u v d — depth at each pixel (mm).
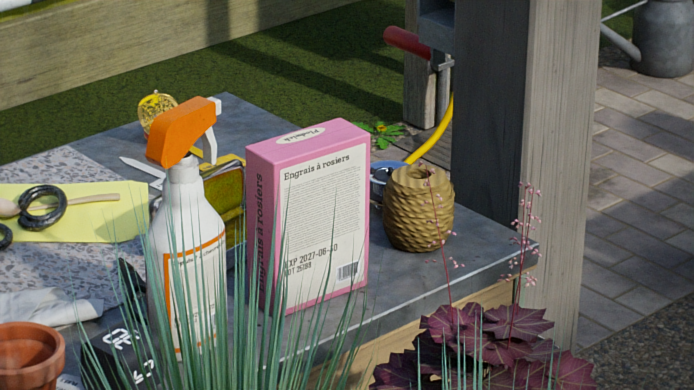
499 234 2085
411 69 4497
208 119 1752
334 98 4728
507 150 2243
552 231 2318
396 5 5392
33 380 1646
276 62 4960
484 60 2225
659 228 4043
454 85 2283
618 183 4259
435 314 1638
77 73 4772
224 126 2363
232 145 2308
